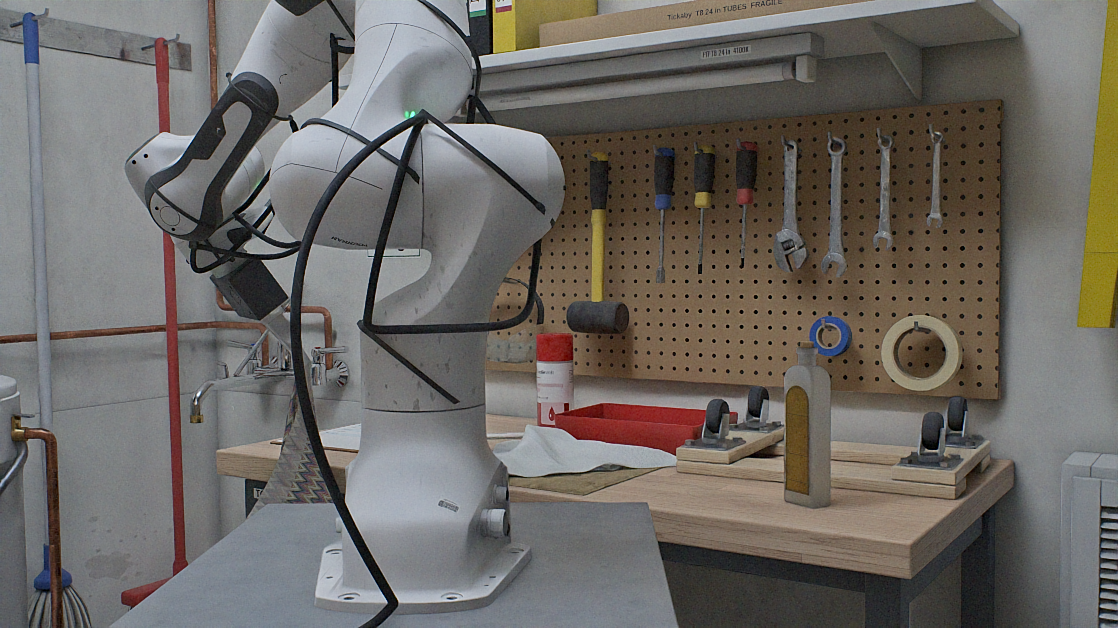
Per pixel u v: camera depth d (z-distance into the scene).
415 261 2.236
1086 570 1.452
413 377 0.914
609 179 1.947
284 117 1.306
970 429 1.645
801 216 1.752
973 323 1.614
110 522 2.363
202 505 2.566
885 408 1.714
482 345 0.952
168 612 0.835
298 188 0.897
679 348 1.886
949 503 1.335
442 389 0.917
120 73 2.366
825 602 1.785
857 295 1.708
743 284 1.814
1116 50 1.439
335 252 2.361
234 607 0.845
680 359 1.886
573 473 1.540
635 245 1.924
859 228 1.701
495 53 1.767
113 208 2.359
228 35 2.515
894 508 1.313
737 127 1.806
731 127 1.812
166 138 1.434
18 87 2.176
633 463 1.593
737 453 1.530
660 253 1.835
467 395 0.934
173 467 2.404
